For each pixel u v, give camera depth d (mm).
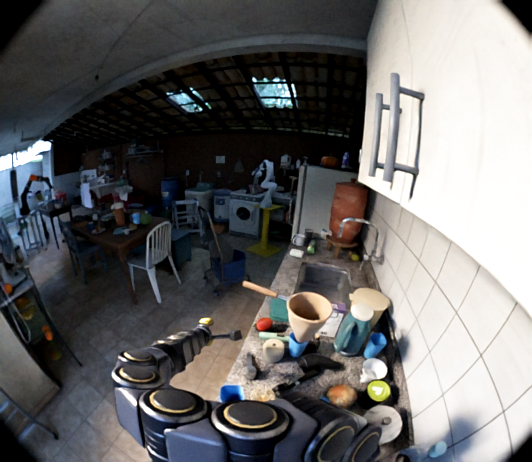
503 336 167
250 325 1900
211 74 2196
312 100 2574
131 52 1136
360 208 1308
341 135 3674
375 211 1341
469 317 292
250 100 2888
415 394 372
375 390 442
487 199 79
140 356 168
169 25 884
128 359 154
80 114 2732
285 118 3350
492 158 70
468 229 99
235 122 3802
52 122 2227
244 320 1958
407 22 132
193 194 3939
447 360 312
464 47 58
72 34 430
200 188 4153
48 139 3416
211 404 115
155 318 1775
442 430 187
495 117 58
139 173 4828
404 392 418
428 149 164
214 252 2086
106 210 2429
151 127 4040
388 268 926
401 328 629
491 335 201
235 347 1621
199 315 1938
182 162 4397
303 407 123
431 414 259
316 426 95
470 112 83
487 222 79
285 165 3742
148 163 4646
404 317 633
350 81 1946
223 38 1237
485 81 54
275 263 3130
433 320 442
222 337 427
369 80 438
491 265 71
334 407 121
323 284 1430
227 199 4014
